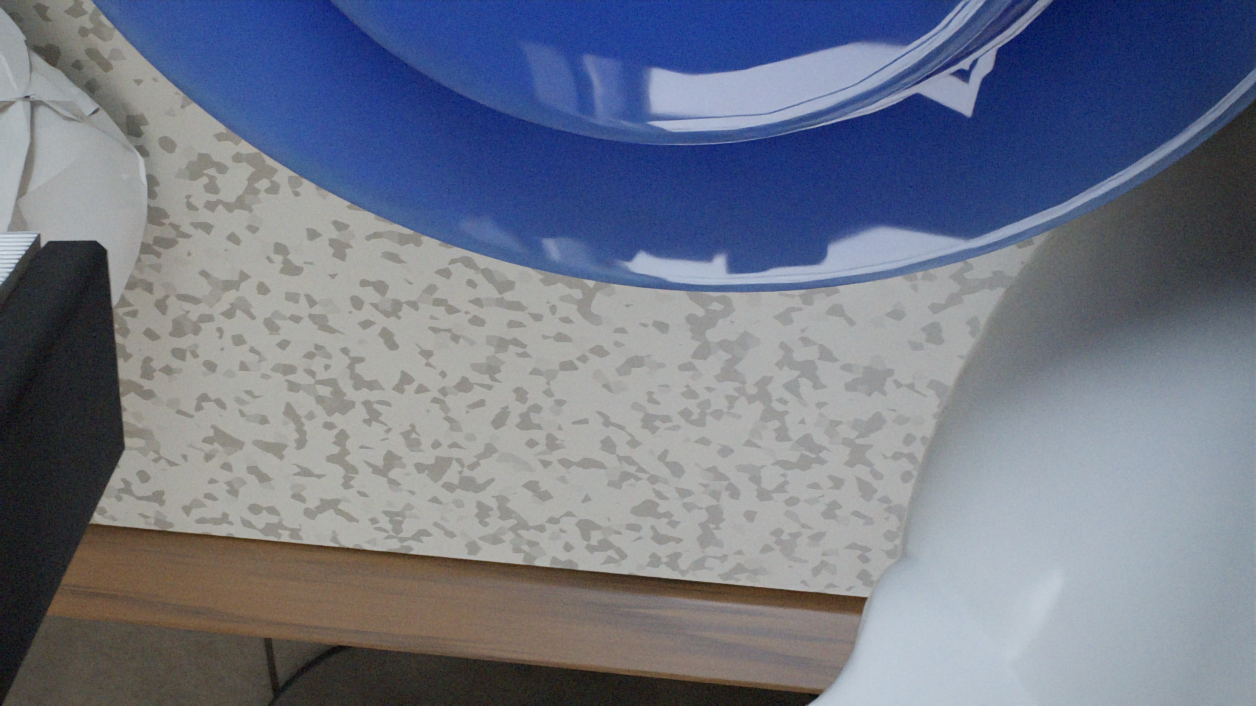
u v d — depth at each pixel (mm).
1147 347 287
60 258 79
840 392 399
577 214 276
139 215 388
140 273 411
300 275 404
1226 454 274
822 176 266
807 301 387
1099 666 280
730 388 403
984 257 375
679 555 432
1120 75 251
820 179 267
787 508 419
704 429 410
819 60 243
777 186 269
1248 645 269
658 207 273
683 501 422
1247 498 272
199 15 267
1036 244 371
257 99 274
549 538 435
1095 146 257
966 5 235
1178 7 244
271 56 270
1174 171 311
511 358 408
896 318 386
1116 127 255
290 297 408
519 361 408
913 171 264
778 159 266
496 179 275
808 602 433
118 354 425
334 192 281
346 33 266
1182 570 274
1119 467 281
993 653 291
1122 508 280
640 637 447
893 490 411
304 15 265
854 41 240
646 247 277
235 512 446
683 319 395
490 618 451
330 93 271
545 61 249
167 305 414
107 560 461
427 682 1684
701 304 392
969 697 288
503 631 453
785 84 245
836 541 422
